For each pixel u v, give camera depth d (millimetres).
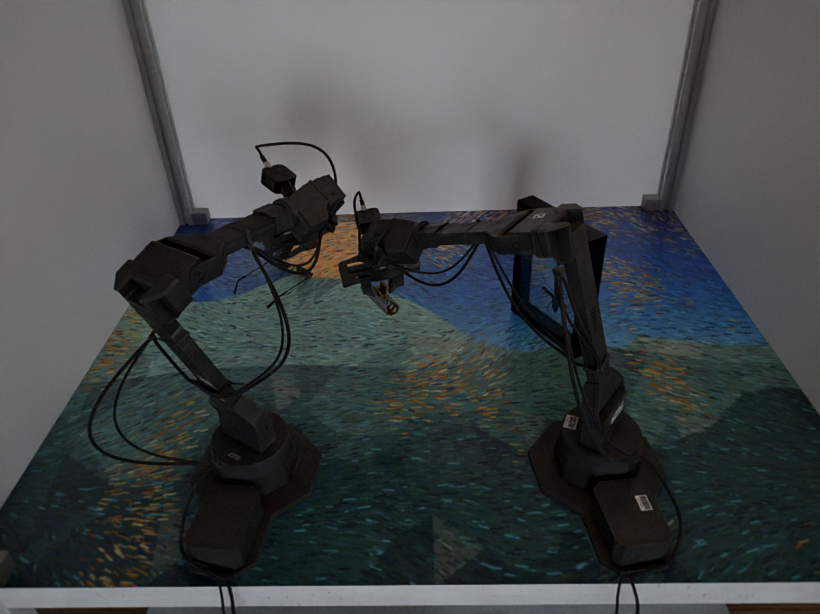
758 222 1363
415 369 1315
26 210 1159
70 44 1318
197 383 962
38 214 1195
